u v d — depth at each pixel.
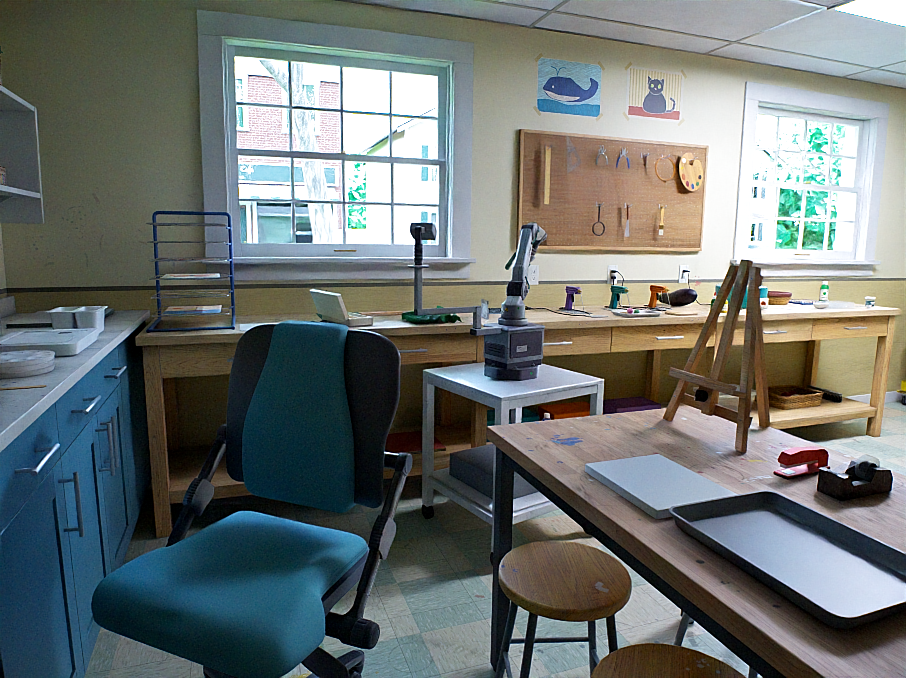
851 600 0.846
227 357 2.476
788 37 3.367
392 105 3.228
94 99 2.682
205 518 2.677
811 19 3.080
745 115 3.880
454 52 3.183
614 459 1.417
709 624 0.914
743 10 2.995
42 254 2.704
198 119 2.839
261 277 3.029
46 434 1.358
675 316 3.211
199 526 2.600
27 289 2.704
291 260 3.020
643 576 1.068
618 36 3.438
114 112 2.717
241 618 1.062
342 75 3.116
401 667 1.755
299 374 1.382
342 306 2.627
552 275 3.597
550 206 3.498
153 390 2.397
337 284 3.178
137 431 2.531
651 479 1.252
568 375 2.542
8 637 1.074
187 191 2.870
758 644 0.789
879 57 3.658
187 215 2.886
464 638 1.891
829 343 4.474
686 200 3.812
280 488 1.409
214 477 2.637
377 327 2.665
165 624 1.078
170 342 2.374
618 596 1.342
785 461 1.301
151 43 2.724
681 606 0.974
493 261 3.456
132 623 1.097
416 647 1.845
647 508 1.134
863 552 0.978
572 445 1.512
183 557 1.256
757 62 3.847
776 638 0.769
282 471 1.396
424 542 2.500
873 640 0.762
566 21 3.218
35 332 1.936
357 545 1.340
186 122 2.824
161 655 1.779
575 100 3.477
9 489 1.124
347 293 3.203
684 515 1.098
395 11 3.067
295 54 3.018
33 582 1.243
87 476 1.726
